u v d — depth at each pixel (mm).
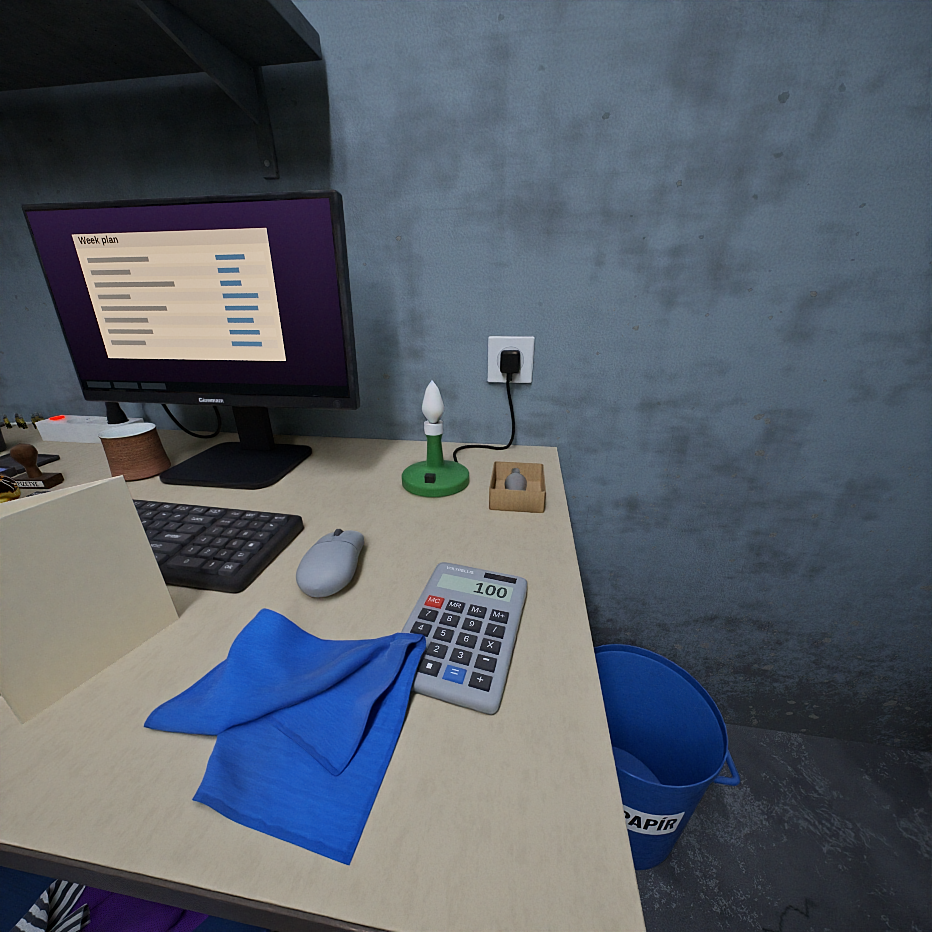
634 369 733
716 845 826
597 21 557
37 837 243
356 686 328
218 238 572
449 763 277
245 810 253
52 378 940
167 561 464
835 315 652
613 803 255
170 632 386
